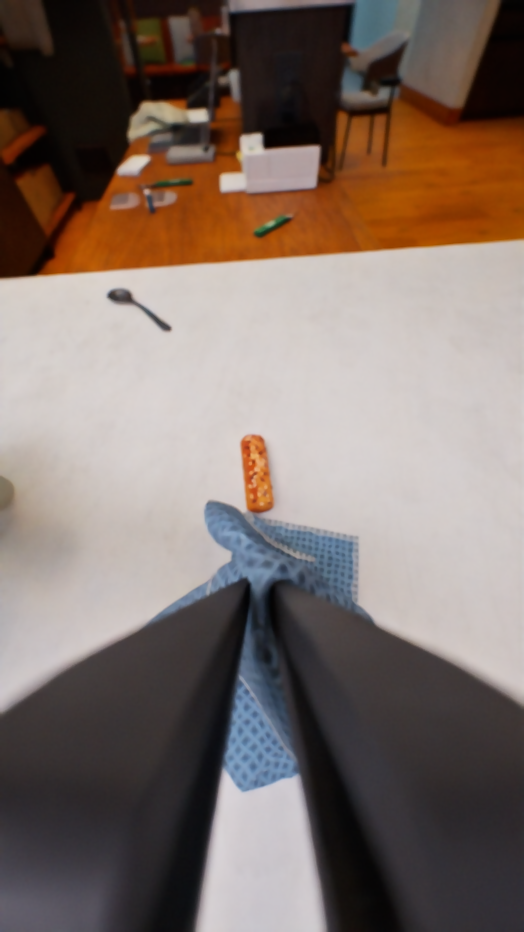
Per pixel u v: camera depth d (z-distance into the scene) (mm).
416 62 4245
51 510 278
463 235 2209
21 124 2177
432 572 237
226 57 3381
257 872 160
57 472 300
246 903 155
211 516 126
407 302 433
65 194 2612
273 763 170
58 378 374
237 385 356
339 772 51
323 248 648
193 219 755
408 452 297
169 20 3948
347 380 354
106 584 241
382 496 273
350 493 276
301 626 54
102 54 2150
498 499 268
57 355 398
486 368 356
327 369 365
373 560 244
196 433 320
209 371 371
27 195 2111
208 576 242
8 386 370
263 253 646
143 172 967
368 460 294
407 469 287
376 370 361
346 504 270
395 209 2499
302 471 290
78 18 2021
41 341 416
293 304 441
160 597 235
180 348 397
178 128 1213
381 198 2634
